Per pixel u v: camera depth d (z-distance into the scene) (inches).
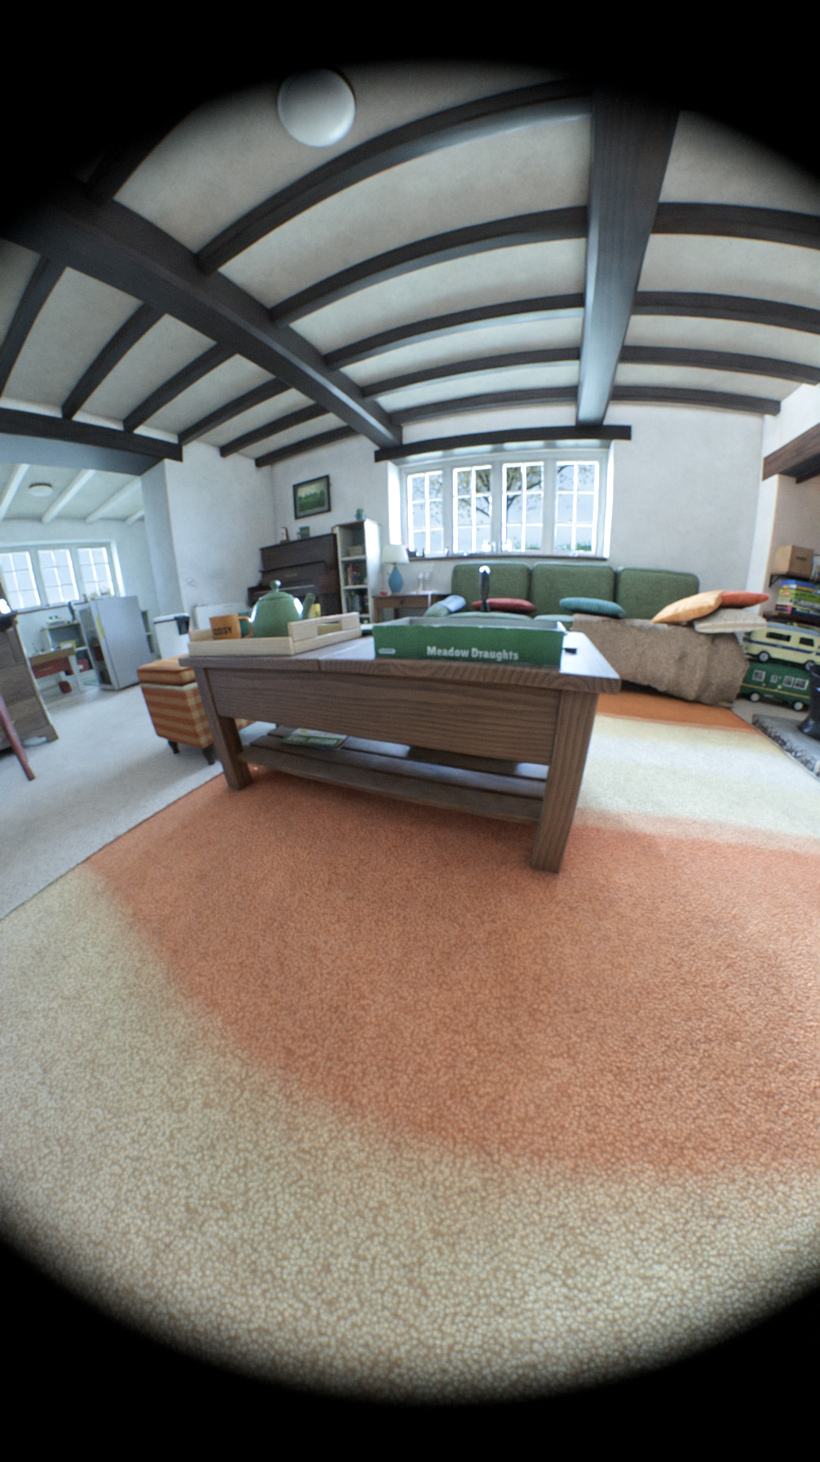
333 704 26.71
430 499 113.55
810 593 60.96
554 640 18.99
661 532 84.22
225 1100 10.52
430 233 26.22
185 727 40.43
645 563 89.87
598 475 91.25
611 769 41.22
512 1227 6.57
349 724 26.97
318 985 17.22
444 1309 3.98
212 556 101.85
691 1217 5.46
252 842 29.20
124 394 48.65
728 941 17.62
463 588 103.22
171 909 21.04
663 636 65.02
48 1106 7.17
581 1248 5.51
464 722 23.27
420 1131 10.34
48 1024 10.81
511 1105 11.28
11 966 12.91
